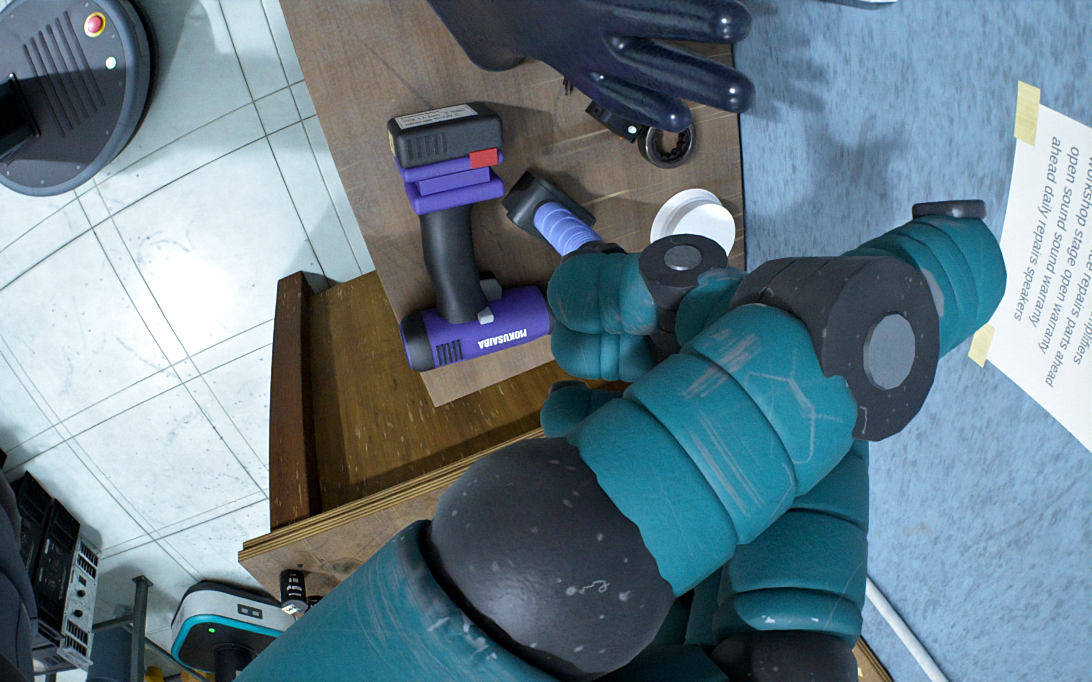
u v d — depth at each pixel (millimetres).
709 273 85
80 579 1349
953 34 289
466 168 458
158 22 892
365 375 1033
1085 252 251
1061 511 318
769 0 460
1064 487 313
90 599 1358
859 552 52
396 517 710
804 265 52
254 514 1694
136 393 1326
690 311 84
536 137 530
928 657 531
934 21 299
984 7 249
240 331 1362
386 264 549
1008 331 347
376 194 508
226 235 1221
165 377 1340
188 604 1650
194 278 1241
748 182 647
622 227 618
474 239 568
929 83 335
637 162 581
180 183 1110
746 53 537
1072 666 296
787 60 482
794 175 557
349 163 483
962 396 422
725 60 545
